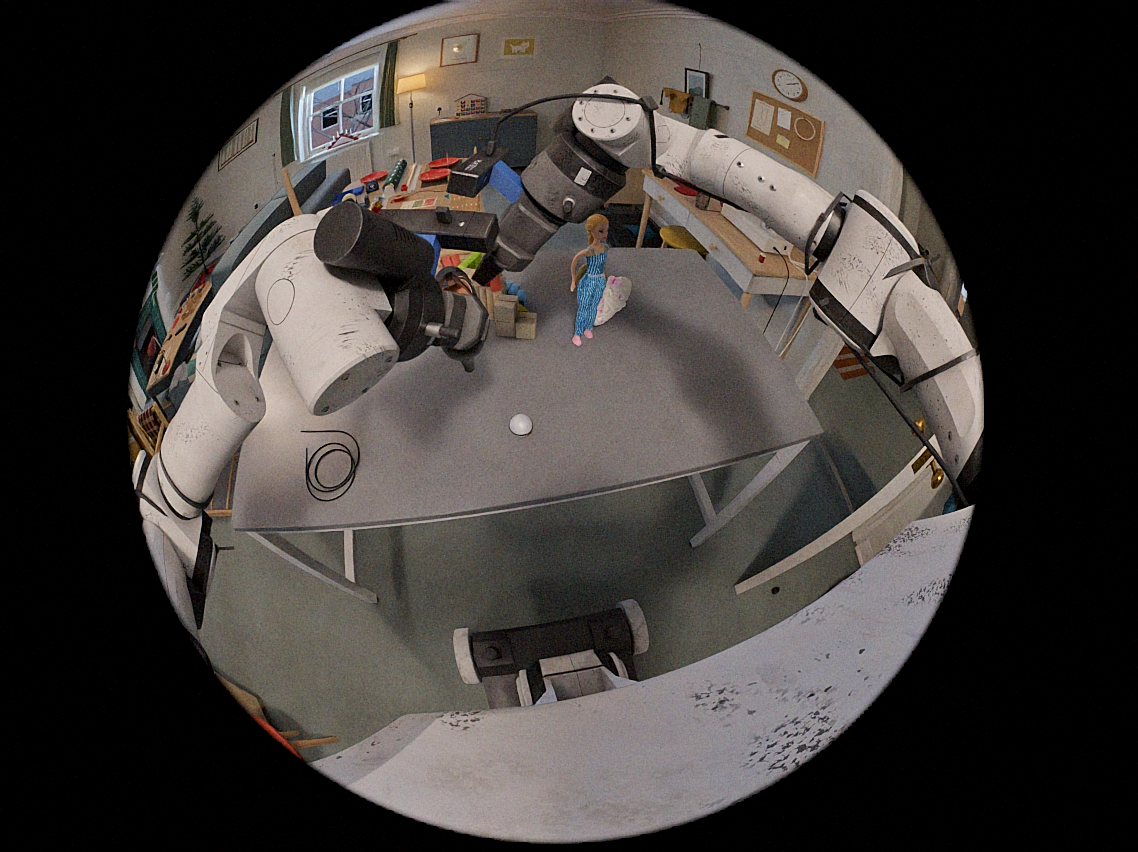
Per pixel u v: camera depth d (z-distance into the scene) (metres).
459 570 1.279
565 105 3.161
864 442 1.702
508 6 1.433
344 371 0.167
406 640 1.097
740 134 1.537
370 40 1.429
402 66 2.151
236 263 0.912
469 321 0.359
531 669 0.576
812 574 1.270
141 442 0.684
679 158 0.308
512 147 3.216
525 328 0.781
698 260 1.065
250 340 0.196
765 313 1.918
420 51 2.027
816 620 0.063
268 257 0.156
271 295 0.159
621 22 1.801
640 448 0.662
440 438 0.652
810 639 0.056
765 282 1.308
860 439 1.713
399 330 0.243
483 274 0.431
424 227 0.299
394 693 0.959
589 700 0.060
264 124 1.763
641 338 0.826
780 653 0.057
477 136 3.006
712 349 0.824
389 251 0.183
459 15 1.550
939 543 0.051
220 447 0.167
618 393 0.731
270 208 1.173
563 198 0.328
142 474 0.107
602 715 0.054
